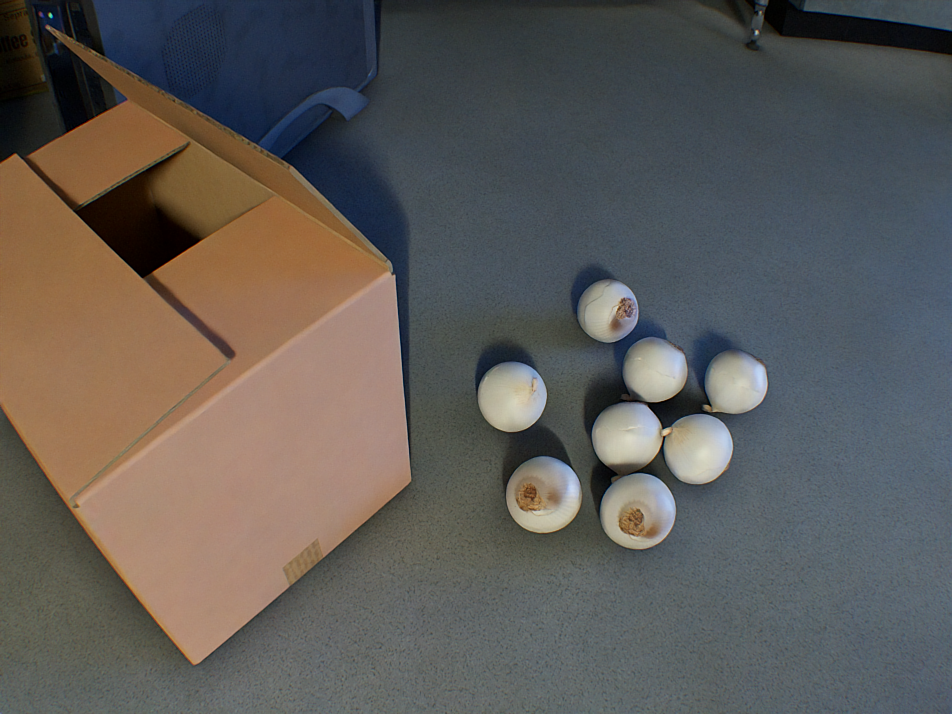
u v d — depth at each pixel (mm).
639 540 777
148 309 589
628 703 703
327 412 671
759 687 707
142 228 963
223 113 1082
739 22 1742
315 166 1277
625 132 1361
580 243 1151
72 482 490
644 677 721
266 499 665
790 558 807
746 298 1081
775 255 1146
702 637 749
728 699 701
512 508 806
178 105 568
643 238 1162
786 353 1011
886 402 954
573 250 1140
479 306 1061
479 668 730
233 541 657
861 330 1043
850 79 1579
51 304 599
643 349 913
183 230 934
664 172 1281
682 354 919
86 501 491
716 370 908
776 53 1635
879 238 1187
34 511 827
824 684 704
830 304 1077
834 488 867
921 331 1045
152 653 723
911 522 830
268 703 697
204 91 1024
